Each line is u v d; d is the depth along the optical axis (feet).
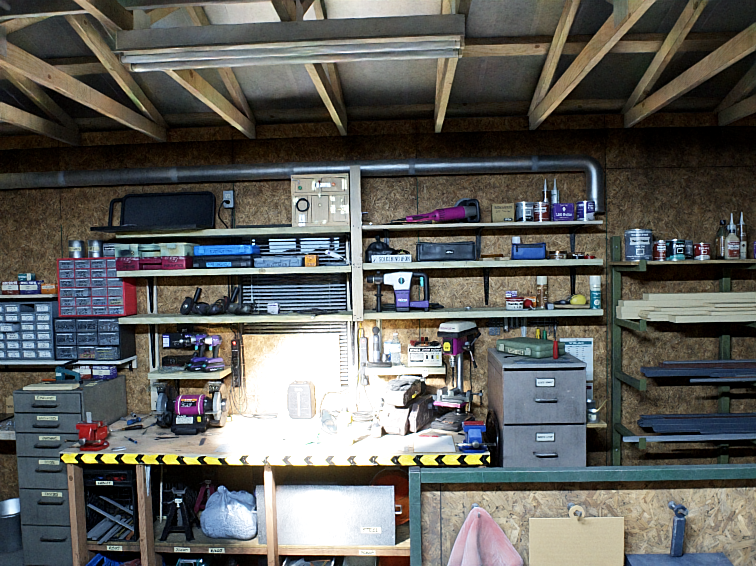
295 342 12.240
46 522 10.808
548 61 10.084
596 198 11.433
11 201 12.494
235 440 10.486
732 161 11.661
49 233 12.474
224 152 12.204
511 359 10.543
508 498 4.011
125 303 11.910
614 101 11.663
